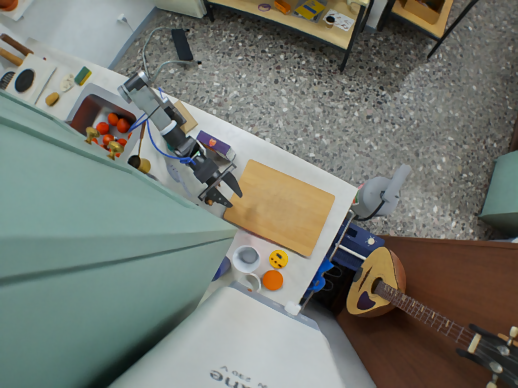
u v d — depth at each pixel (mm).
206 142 995
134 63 2238
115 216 161
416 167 1940
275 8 1880
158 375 160
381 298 843
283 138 2039
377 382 758
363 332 1117
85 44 1789
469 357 377
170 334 242
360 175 1963
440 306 702
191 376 177
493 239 1802
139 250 168
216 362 216
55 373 114
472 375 458
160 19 2295
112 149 474
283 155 1102
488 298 524
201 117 1149
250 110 2087
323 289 1866
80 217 121
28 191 102
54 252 88
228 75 2143
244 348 270
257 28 2193
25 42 1338
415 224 1883
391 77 2051
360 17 1402
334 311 1669
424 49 2071
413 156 1953
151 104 742
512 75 1980
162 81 2183
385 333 932
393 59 2073
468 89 1992
